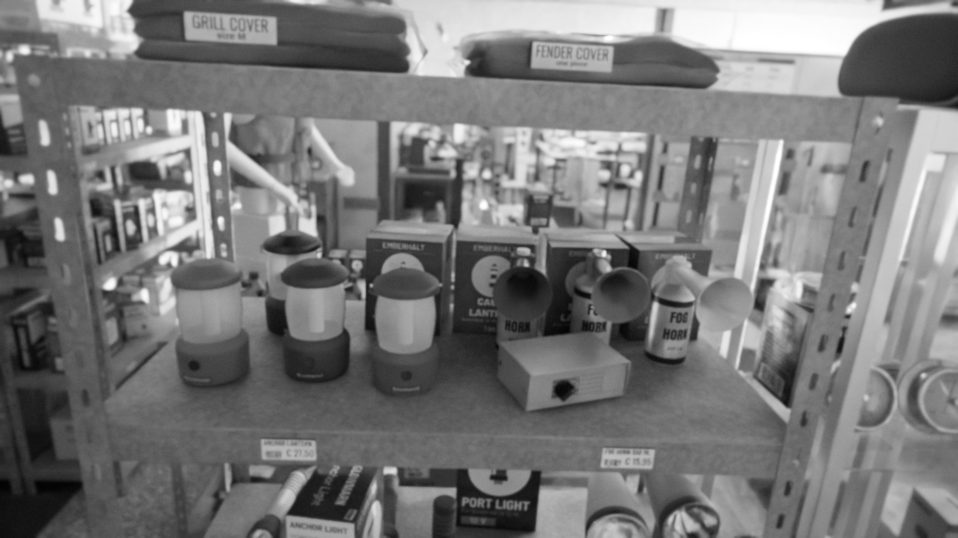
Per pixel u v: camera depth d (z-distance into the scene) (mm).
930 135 671
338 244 5928
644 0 10168
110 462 732
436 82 615
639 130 635
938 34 746
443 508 933
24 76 600
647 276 1003
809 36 10579
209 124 1051
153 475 2706
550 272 993
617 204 9336
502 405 811
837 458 793
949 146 676
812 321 704
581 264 992
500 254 988
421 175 5800
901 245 708
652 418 798
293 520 847
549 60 697
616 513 913
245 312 1072
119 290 2908
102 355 2373
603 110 628
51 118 612
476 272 998
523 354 825
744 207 5163
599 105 626
